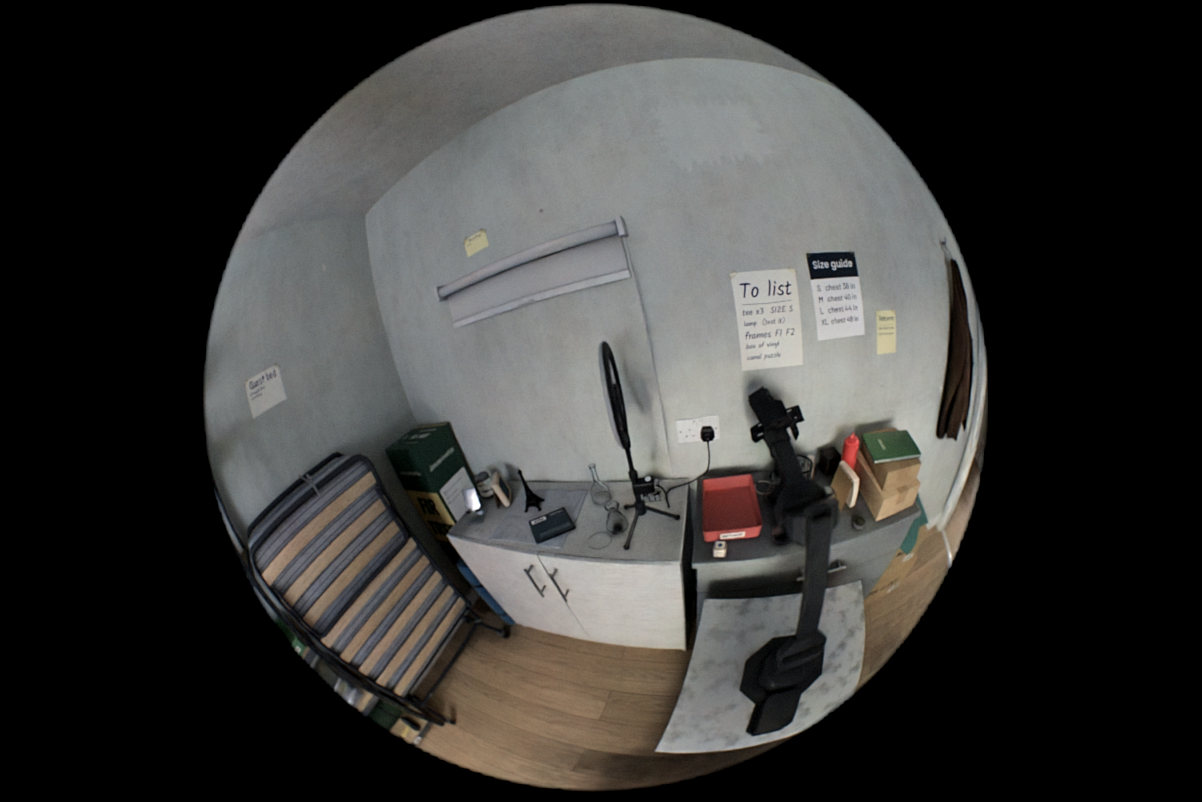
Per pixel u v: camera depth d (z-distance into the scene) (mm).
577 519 975
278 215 405
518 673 974
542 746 518
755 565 643
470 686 862
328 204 676
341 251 916
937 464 631
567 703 791
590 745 530
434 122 592
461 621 1309
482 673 959
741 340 818
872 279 583
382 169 716
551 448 1179
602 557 789
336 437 927
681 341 877
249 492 410
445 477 1203
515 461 1270
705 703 331
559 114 659
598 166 723
